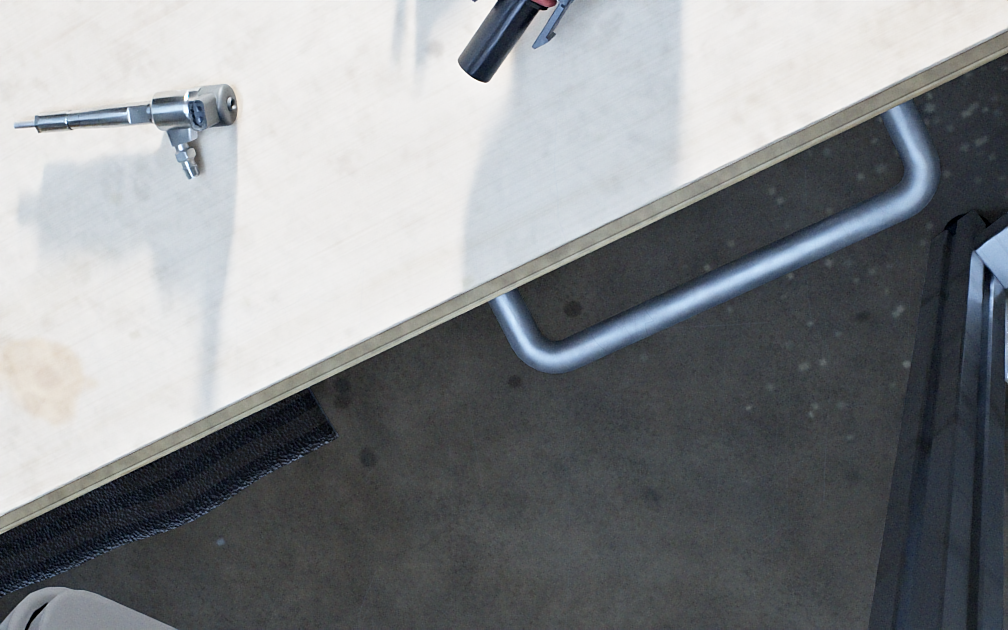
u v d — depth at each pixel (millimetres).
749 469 1496
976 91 1367
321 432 1577
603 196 369
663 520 1528
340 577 1621
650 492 1524
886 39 346
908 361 1438
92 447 416
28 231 404
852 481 1477
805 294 1443
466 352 1530
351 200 383
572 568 1562
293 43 376
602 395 1510
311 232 387
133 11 383
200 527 1643
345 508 1601
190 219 393
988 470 924
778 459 1488
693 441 1502
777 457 1487
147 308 402
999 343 1140
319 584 1629
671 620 1552
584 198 370
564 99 365
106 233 399
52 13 388
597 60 361
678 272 1464
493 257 378
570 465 1535
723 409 1487
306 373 500
